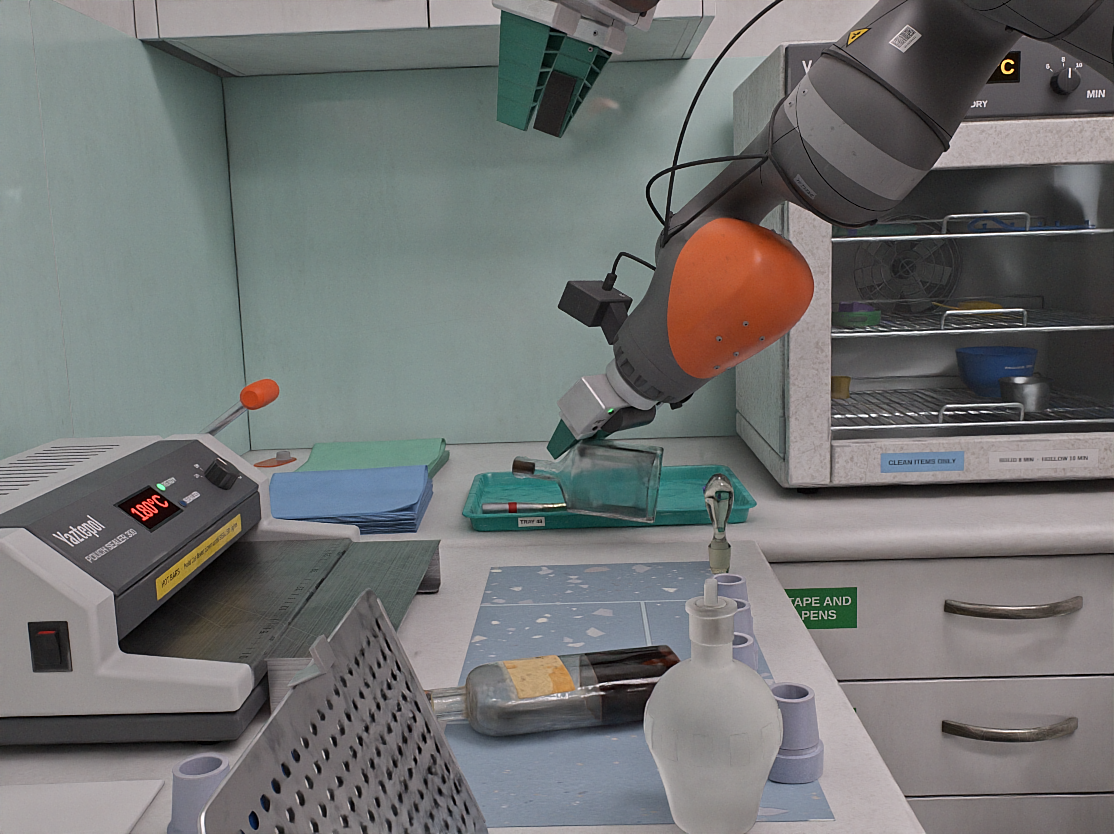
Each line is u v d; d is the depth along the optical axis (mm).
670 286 1040
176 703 709
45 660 703
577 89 591
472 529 1271
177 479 947
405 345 1801
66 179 1207
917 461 1326
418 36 1469
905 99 881
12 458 984
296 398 1818
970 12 896
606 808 633
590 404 1091
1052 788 1265
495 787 662
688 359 1053
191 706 709
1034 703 1250
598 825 616
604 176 1752
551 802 642
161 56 1494
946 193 1634
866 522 1242
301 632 805
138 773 697
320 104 1745
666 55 1688
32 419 1118
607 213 1761
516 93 549
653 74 1727
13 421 1081
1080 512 1254
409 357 1804
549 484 1474
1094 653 1239
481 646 896
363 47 1535
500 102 556
